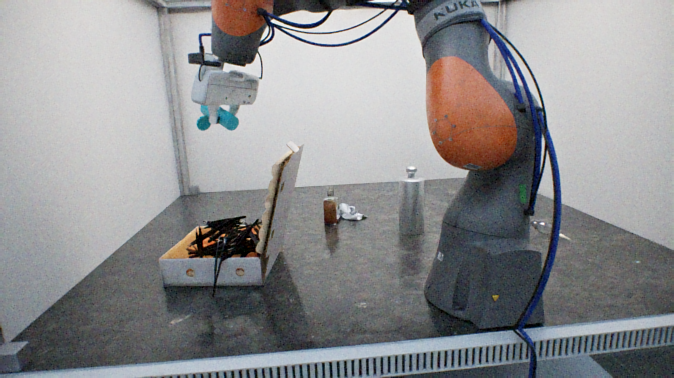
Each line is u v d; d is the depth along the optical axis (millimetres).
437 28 779
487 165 741
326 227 1357
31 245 837
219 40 863
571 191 1468
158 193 1600
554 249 649
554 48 1514
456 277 798
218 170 1911
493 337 727
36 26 891
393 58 1873
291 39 1811
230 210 1605
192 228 1399
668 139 1056
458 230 794
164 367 678
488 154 711
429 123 762
